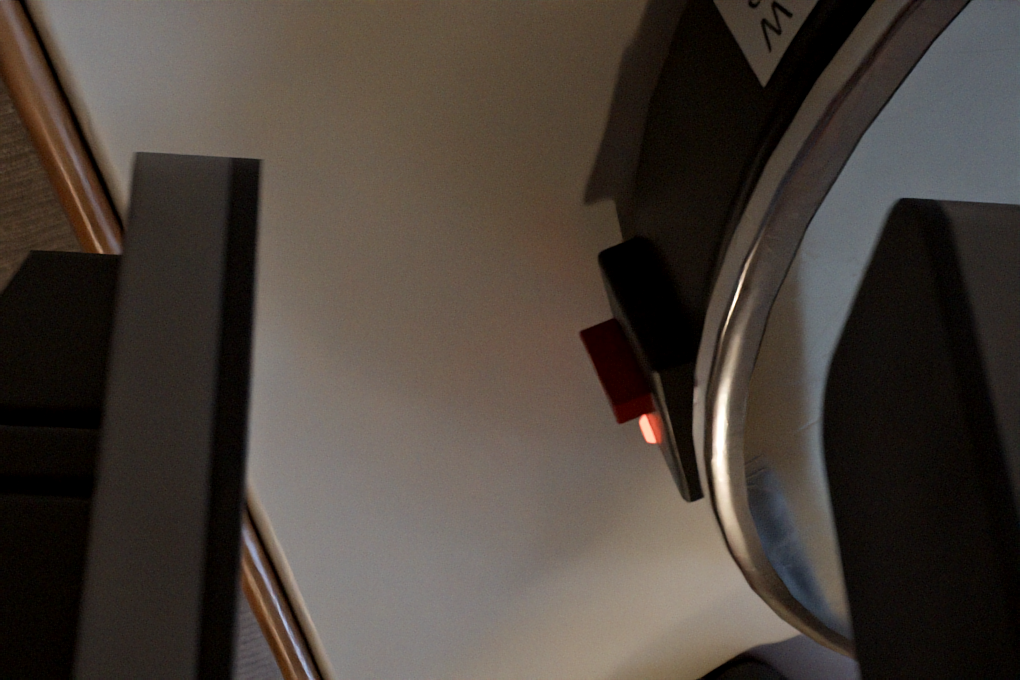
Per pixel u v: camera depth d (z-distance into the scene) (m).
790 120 0.304
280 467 0.399
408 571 0.438
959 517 0.100
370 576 0.435
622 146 0.360
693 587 0.479
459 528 0.432
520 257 0.374
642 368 0.356
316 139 0.337
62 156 0.323
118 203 0.336
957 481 0.101
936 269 0.106
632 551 0.459
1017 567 0.094
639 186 0.352
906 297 0.110
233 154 0.334
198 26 0.312
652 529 0.455
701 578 0.477
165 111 0.323
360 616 0.446
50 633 0.090
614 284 0.358
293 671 0.453
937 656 0.102
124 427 0.093
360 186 0.348
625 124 0.357
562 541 0.448
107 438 0.093
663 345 0.347
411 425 0.401
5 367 0.100
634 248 0.361
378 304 0.372
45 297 0.103
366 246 0.360
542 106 0.347
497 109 0.345
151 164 0.104
